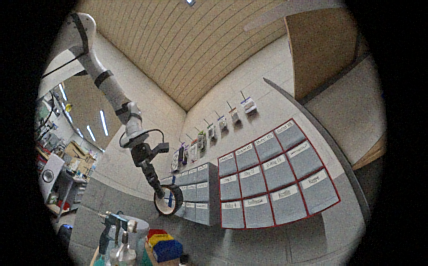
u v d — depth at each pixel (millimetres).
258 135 396
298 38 117
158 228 484
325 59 113
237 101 660
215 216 250
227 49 909
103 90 129
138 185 541
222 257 197
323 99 182
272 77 486
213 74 1175
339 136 106
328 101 161
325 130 143
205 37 798
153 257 194
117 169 438
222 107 780
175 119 1308
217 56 983
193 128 1026
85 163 943
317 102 206
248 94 601
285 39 547
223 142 556
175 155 908
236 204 200
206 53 952
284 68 427
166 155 932
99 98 1059
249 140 423
